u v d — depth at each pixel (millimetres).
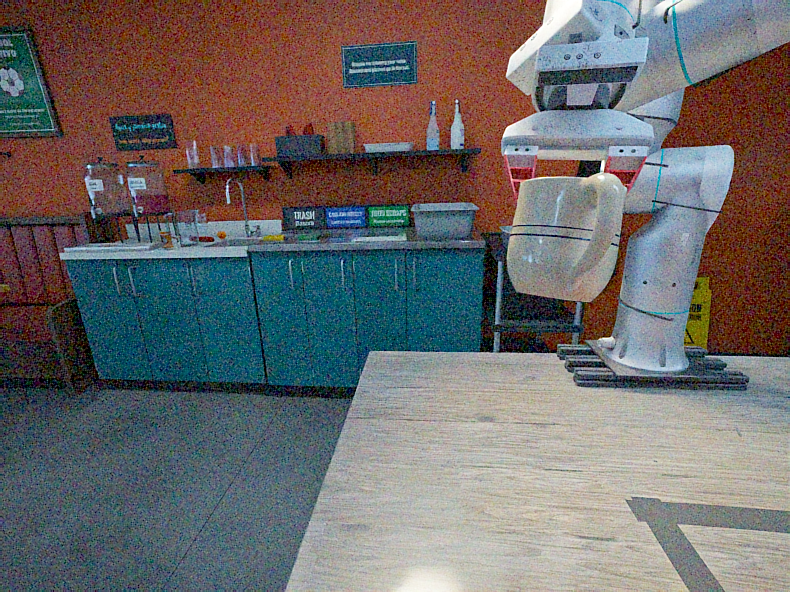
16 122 2676
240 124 2532
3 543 1550
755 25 415
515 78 454
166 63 2466
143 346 2475
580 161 2344
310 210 2634
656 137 737
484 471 612
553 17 416
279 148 2351
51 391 2671
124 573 1402
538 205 324
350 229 2617
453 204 2477
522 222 337
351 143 2288
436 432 709
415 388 858
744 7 412
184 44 2421
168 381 2624
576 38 377
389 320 2220
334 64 2366
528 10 2179
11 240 2883
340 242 2111
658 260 766
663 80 480
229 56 2414
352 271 2155
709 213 729
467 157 2447
